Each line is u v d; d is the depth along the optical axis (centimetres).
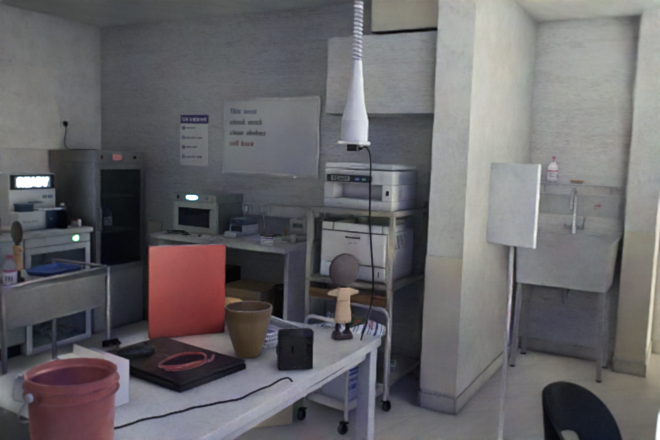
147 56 555.1
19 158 519.9
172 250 217.9
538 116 508.1
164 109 550.5
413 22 405.8
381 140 455.3
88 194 521.8
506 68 432.2
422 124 439.6
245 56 505.8
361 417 228.7
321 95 475.7
